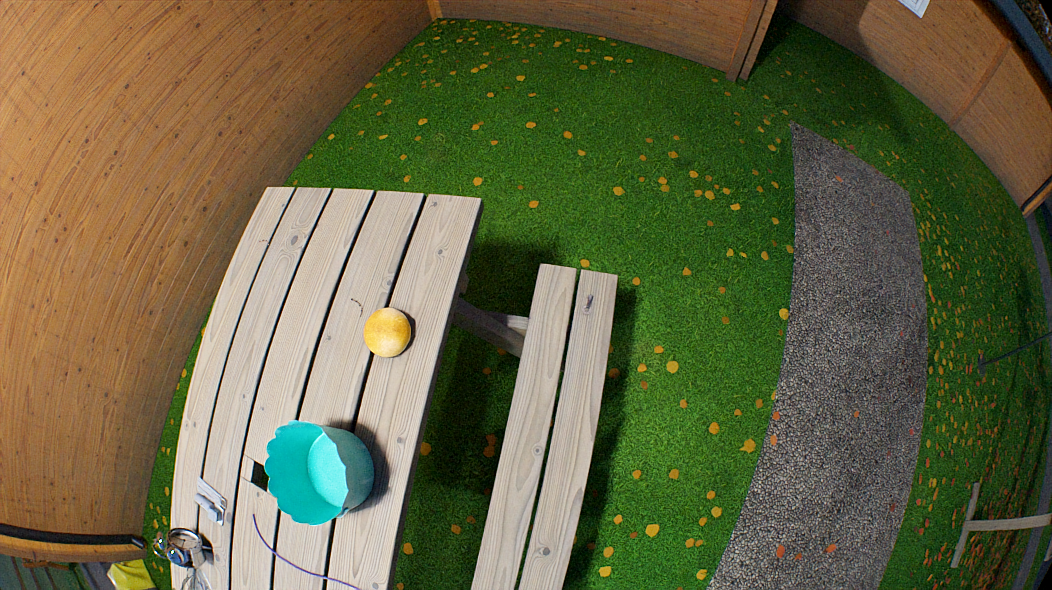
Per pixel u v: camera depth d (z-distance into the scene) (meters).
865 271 1.389
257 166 1.674
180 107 1.055
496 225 1.646
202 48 1.002
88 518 0.695
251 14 1.143
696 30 1.813
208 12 0.914
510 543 0.793
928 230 1.426
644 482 1.197
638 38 2.084
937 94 1.708
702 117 1.825
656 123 1.819
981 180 1.543
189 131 1.164
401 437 0.632
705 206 1.599
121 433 1.070
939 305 1.221
